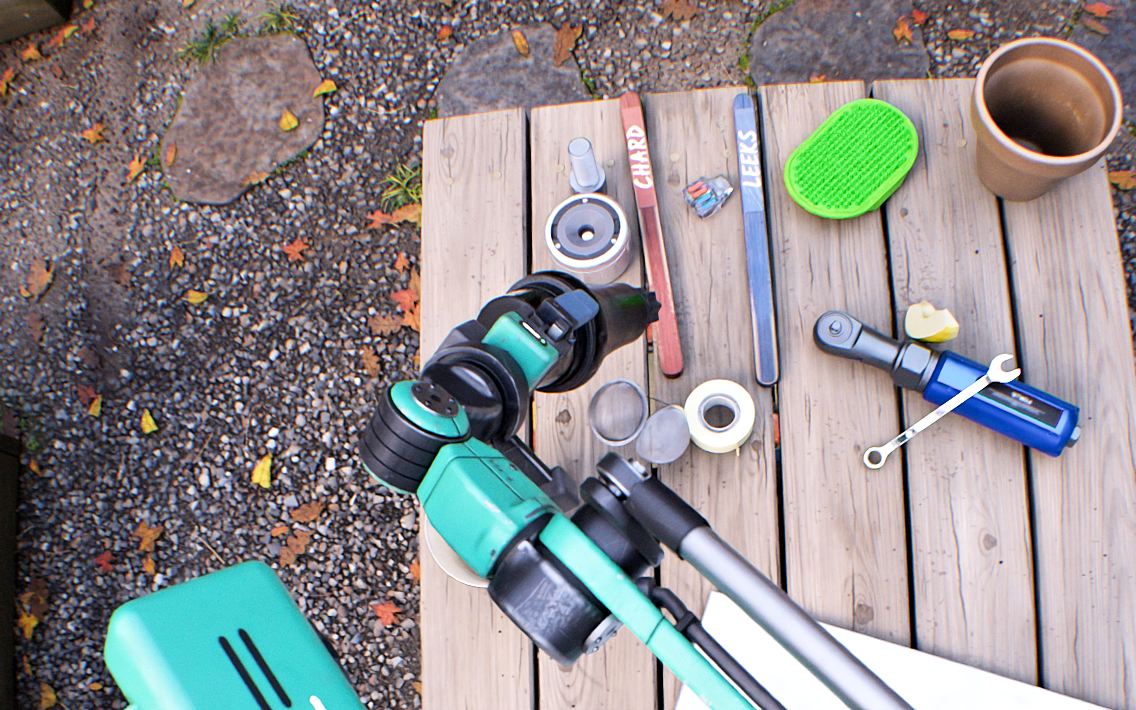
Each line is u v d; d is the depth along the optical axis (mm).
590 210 698
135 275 1719
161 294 1710
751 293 706
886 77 1498
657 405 728
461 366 429
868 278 704
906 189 700
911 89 700
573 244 700
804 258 712
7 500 1707
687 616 351
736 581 316
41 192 1768
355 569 1631
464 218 755
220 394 1681
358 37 1665
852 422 704
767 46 1532
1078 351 678
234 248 1686
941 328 641
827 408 707
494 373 440
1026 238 685
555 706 734
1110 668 670
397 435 383
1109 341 674
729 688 338
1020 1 1469
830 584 704
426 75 1640
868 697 289
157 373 1706
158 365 1699
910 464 698
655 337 729
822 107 711
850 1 1510
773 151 717
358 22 1663
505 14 1618
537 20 1609
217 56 1701
